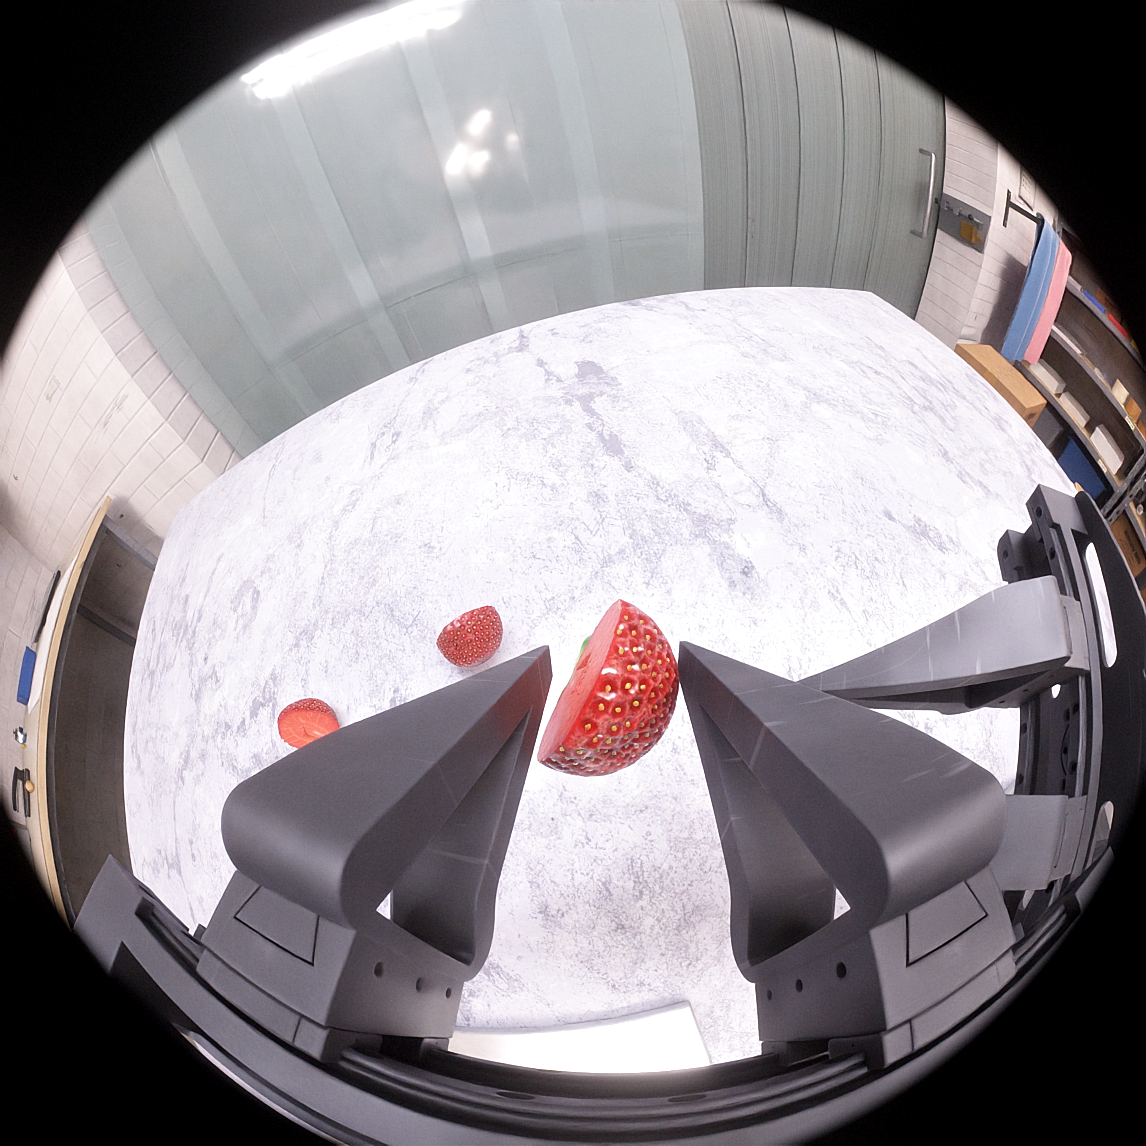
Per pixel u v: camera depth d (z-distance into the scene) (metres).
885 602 0.221
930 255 0.699
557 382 0.393
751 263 0.822
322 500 0.370
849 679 0.067
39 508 0.308
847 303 0.455
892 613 0.216
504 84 0.310
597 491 0.306
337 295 0.652
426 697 0.062
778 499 0.277
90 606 0.653
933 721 0.173
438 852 0.056
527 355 0.437
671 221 0.700
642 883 0.171
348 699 0.252
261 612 0.310
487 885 0.054
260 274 0.506
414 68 0.212
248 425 0.805
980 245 0.420
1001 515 0.226
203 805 0.214
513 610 0.267
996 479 0.246
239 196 0.307
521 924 0.166
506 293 0.805
